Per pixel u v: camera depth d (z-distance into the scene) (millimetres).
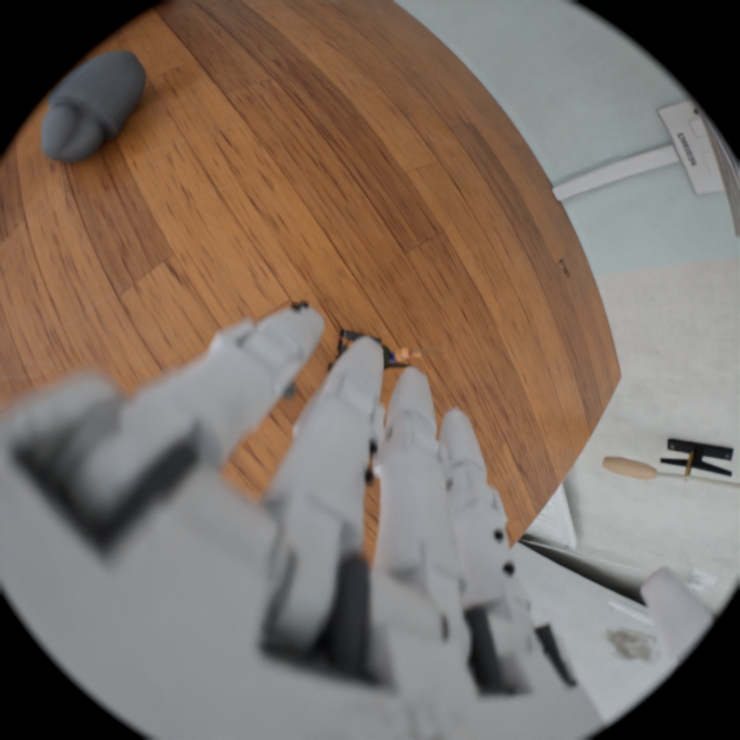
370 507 189
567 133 203
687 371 233
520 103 215
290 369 54
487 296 220
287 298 164
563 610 574
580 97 160
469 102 215
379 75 177
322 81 160
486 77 215
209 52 121
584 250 285
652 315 249
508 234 229
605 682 296
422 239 196
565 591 623
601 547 581
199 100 128
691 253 167
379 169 181
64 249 107
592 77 132
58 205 100
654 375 283
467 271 211
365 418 57
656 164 141
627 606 416
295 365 56
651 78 83
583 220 261
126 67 68
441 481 58
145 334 134
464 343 212
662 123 111
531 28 128
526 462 247
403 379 98
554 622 559
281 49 143
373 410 65
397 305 190
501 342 227
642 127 132
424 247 196
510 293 230
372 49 173
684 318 211
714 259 145
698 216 139
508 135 235
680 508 307
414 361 196
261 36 134
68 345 114
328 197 169
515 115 232
